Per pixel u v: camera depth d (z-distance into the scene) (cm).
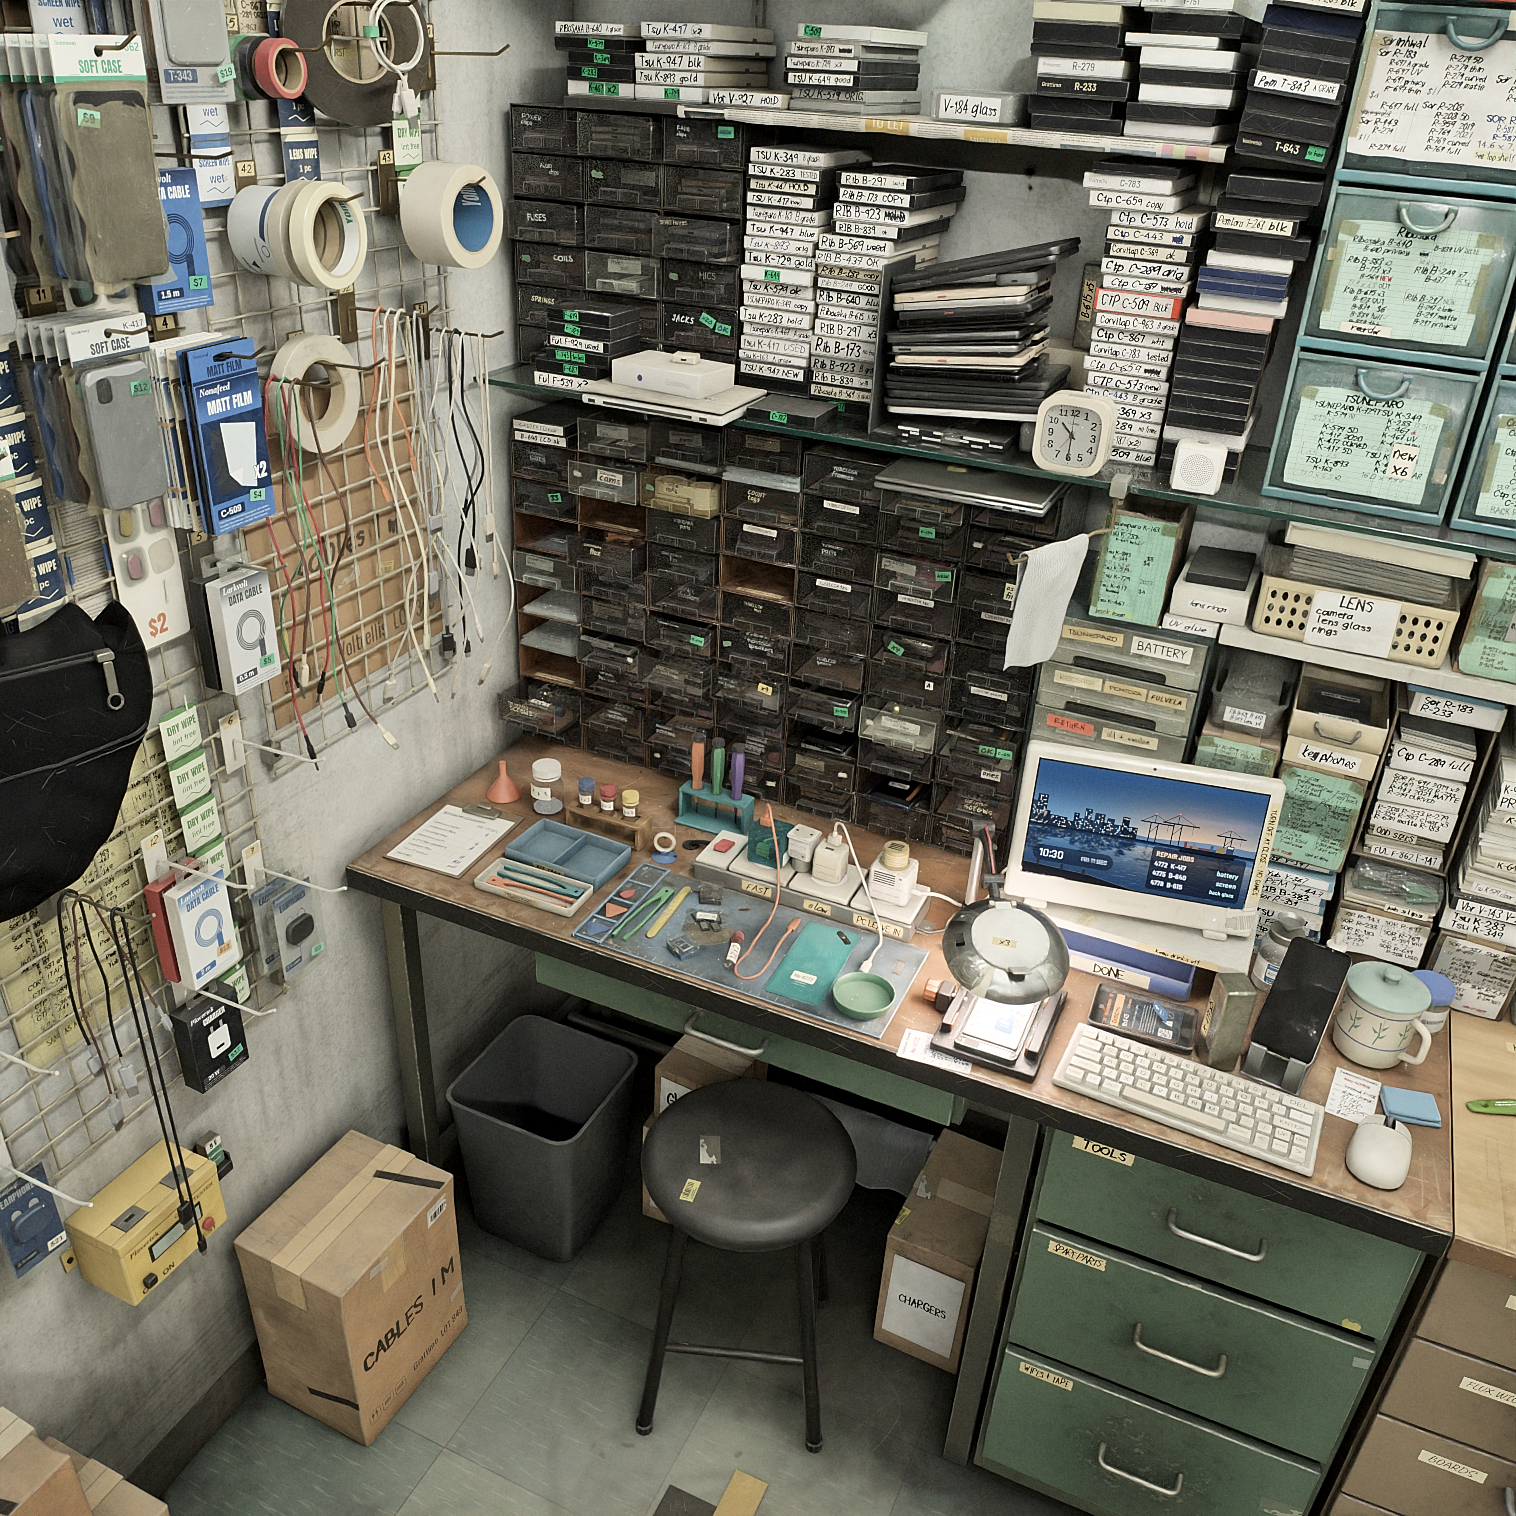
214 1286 175.0
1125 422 152.2
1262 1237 141.6
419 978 192.2
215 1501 174.1
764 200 159.4
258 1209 180.1
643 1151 175.6
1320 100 127.4
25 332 112.9
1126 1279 152.5
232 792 156.0
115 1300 157.8
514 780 199.0
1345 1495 152.1
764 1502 178.4
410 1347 186.1
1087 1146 146.3
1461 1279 132.4
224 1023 154.8
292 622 155.6
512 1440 184.5
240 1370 184.7
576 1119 225.4
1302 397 139.2
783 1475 182.0
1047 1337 162.2
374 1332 176.1
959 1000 153.8
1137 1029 153.6
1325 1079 148.5
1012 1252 162.9
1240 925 157.0
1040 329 161.2
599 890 174.6
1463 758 151.5
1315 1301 142.3
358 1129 198.4
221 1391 181.6
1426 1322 136.5
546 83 178.2
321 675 157.4
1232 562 157.8
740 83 164.2
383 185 151.1
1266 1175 135.2
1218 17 131.6
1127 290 146.0
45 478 122.1
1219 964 154.1
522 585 200.8
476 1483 178.6
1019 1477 178.8
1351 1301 140.3
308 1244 172.9
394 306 161.3
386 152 150.1
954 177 162.9
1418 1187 134.5
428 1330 189.9
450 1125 216.9
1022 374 150.8
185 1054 152.4
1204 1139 139.3
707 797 187.6
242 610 139.6
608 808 183.5
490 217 152.2
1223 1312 148.5
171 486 131.1
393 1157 187.2
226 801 152.8
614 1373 194.9
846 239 156.8
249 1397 187.9
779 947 165.1
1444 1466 143.8
